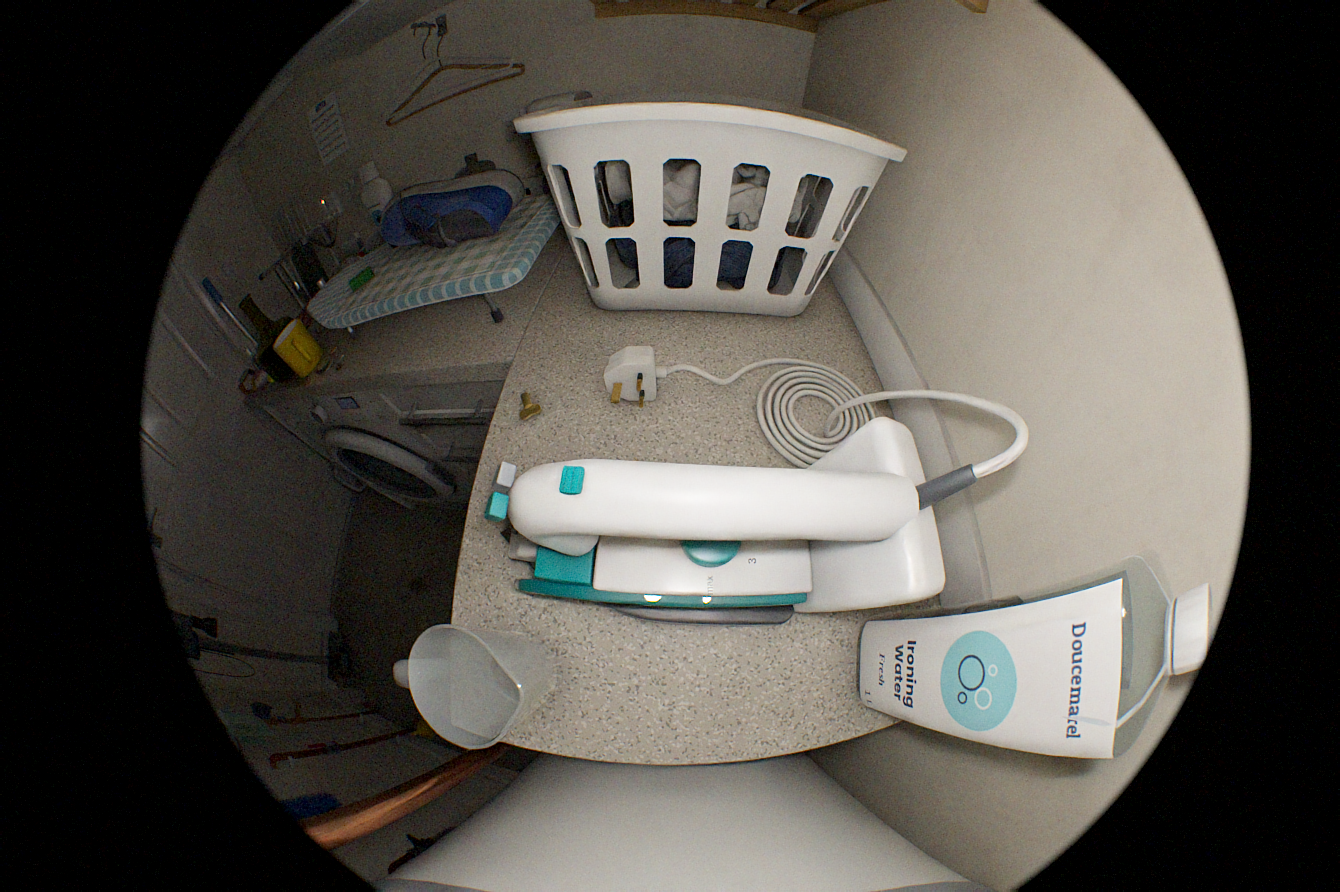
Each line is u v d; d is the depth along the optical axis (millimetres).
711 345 365
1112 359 83
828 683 198
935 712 106
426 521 1060
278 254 403
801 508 120
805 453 298
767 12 252
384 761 352
